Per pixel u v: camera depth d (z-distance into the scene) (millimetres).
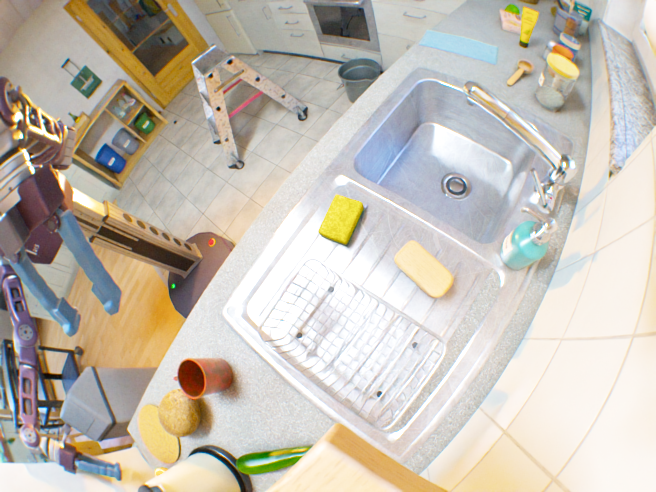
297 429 445
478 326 427
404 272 461
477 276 456
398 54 1489
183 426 416
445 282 425
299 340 503
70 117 1626
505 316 416
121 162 2291
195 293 1360
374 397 430
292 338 504
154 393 539
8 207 99
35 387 295
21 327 346
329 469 71
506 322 411
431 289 428
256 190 1782
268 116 1998
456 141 728
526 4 674
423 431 391
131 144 2277
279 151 1840
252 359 509
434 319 455
